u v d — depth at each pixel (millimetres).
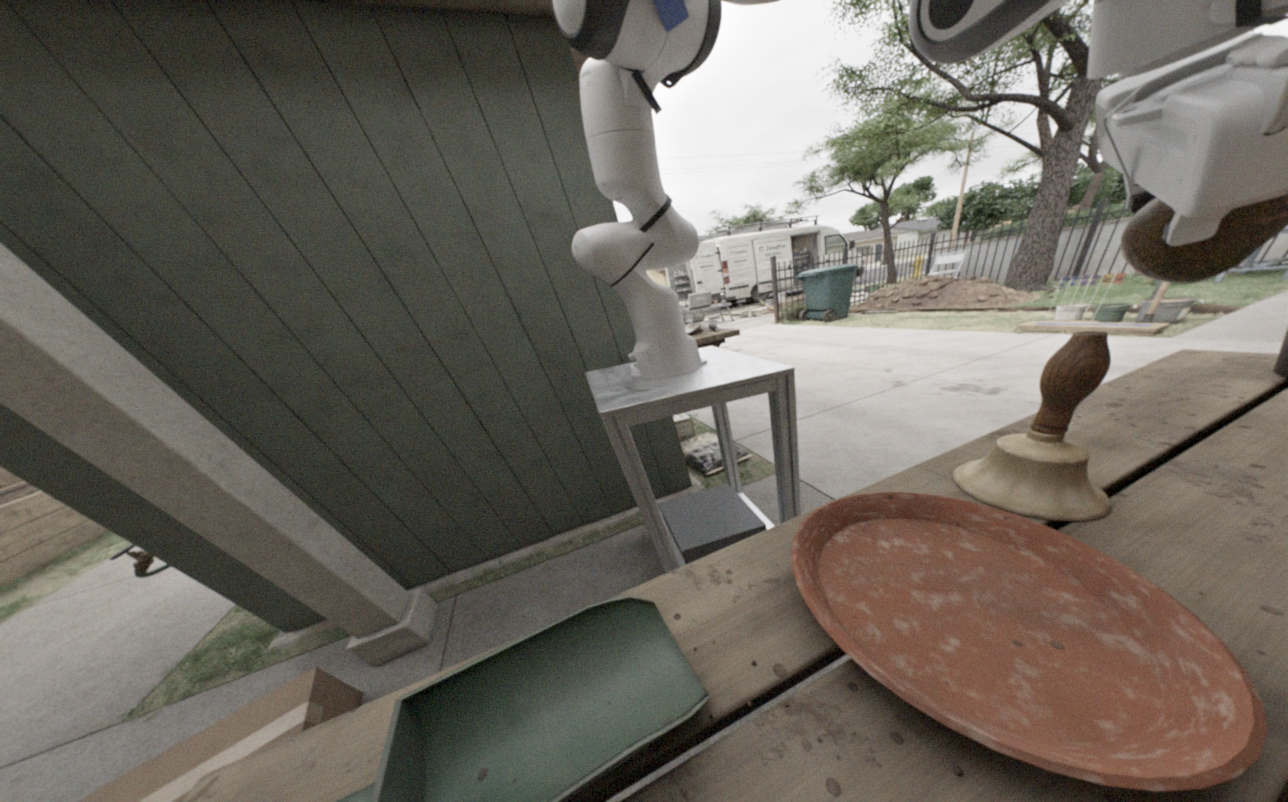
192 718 884
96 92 577
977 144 7069
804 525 227
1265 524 197
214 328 748
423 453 1022
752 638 184
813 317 5293
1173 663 136
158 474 611
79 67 562
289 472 913
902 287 5455
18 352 496
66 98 570
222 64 612
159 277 689
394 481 1026
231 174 667
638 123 478
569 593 1067
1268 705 128
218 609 1266
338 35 647
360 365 873
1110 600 164
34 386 515
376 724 174
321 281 781
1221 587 169
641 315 659
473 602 1096
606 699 166
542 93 789
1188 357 422
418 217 798
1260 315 2369
